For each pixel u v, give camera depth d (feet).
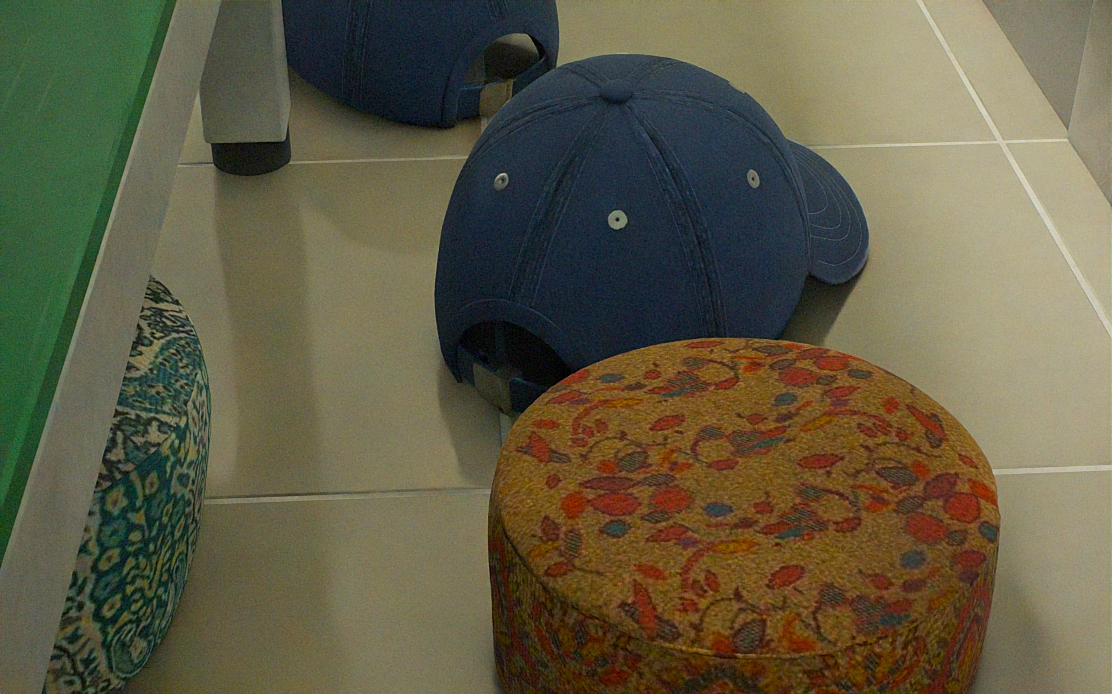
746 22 3.756
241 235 3.031
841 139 3.318
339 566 2.329
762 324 2.594
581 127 2.529
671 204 2.460
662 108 2.530
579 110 2.551
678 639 1.853
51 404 1.396
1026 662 2.181
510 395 2.576
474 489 2.465
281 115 3.140
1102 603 2.268
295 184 3.178
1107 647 2.202
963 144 3.300
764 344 2.277
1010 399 2.634
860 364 2.235
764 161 2.559
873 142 3.308
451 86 3.300
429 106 3.319
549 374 2.690
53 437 1.388
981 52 3.630
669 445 2.086
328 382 2.673
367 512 2.420
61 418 1.416
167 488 2.067
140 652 2.148
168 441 2.059
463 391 2.653
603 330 2.470
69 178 1.614
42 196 1.586
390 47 3.269
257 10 3.021
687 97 2.552
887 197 3.136
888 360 2.718
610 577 1.910
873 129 3.351
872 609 1.880
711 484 2.021
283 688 2.146
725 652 1.843
